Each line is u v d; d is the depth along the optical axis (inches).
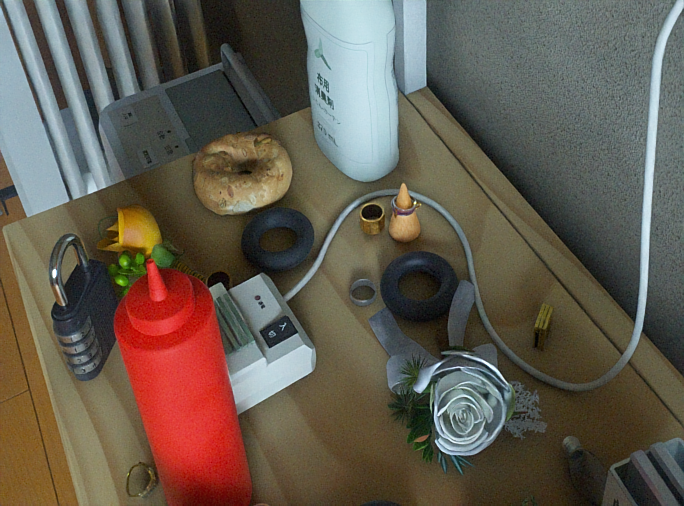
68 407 26.01
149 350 18.86
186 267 28.71
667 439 24.05
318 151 32.56
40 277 29.41
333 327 27.20
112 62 63.45
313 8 28.49
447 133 32.71
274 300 26.45
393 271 27.70
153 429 20.59
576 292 27.46
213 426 20.76
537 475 23.57
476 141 34.12
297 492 23.70
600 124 26.47
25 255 30.10
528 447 24.11
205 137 43.27
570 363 25.78
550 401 25.00
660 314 26.80
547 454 23.95
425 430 24.33
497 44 30.44
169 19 60.10
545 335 26.38
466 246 28.74
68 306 25.04
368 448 24.40
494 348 25.83
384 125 29.96
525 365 25.59
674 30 22.51
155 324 18.82
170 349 18.86
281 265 28.43
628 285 27.82
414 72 34.04
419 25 32.91
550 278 27.88
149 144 43.55
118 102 45.88
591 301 27.20
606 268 28.63
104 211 31.24
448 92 35.02
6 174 76.92
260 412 25.40
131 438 25.17
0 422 60.61
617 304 27.06
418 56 33.70
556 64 27.58
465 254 28.77
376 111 29.38
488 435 23.62
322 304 27.82
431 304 26.74
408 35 32.92
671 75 23.09
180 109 44.80
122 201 31.51
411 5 32.24
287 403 25.53
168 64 64.51
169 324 18.92
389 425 24.82
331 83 29.53
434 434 24.55
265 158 31.04
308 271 28.30
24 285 29.22
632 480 20.58
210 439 20.89
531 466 23.75
